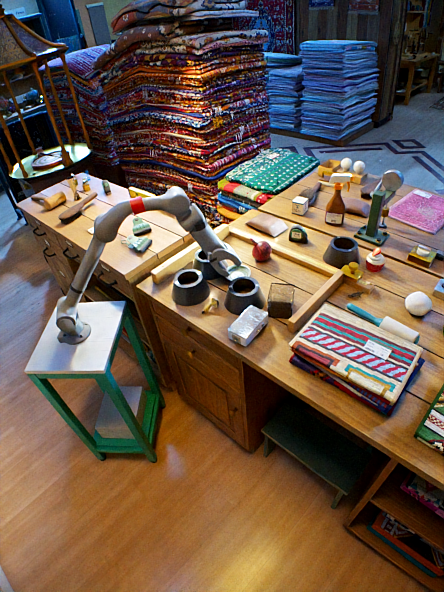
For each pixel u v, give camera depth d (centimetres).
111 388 117.6
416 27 560.2
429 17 567.9
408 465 73.9
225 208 208.9
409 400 83.9
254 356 99.9
